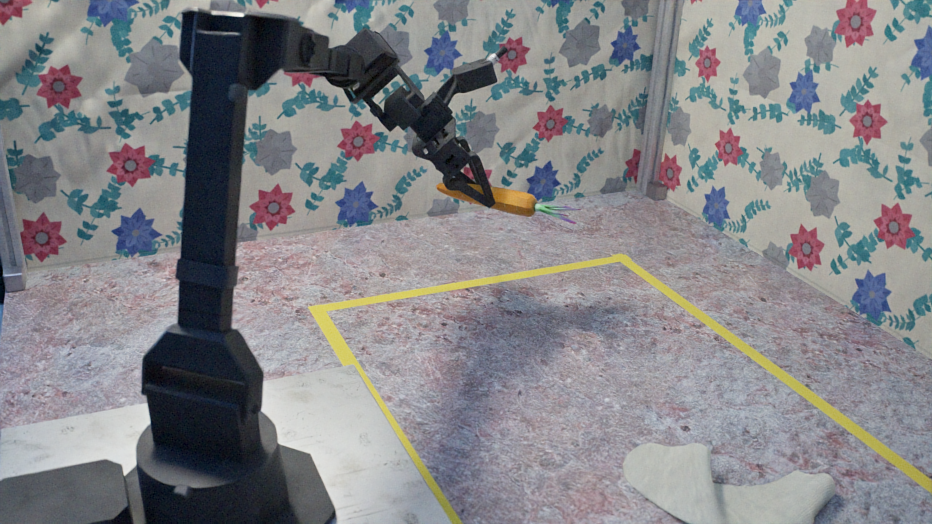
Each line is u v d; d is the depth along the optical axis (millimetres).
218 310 662
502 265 1267
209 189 648
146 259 1233
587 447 876
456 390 963
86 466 709
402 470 812
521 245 1336
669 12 1416
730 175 1381
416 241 1332
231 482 664
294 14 1187
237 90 621
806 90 1198
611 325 1115
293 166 1285
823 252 1216
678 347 1069
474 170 1016
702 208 1461
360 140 1314
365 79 910
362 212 1369
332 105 1270
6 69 1053
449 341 1061
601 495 808
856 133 1126
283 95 1231
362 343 1047
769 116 1277
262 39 641
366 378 977
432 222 1404
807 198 1230
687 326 1120
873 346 1087
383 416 890
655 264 1293
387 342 1052
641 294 1199
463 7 1290
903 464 858
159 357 676
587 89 1449
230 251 662
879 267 1123
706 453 821
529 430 900
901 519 780
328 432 861
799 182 1240
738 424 921
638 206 1513
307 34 677
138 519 715
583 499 802
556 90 1424
